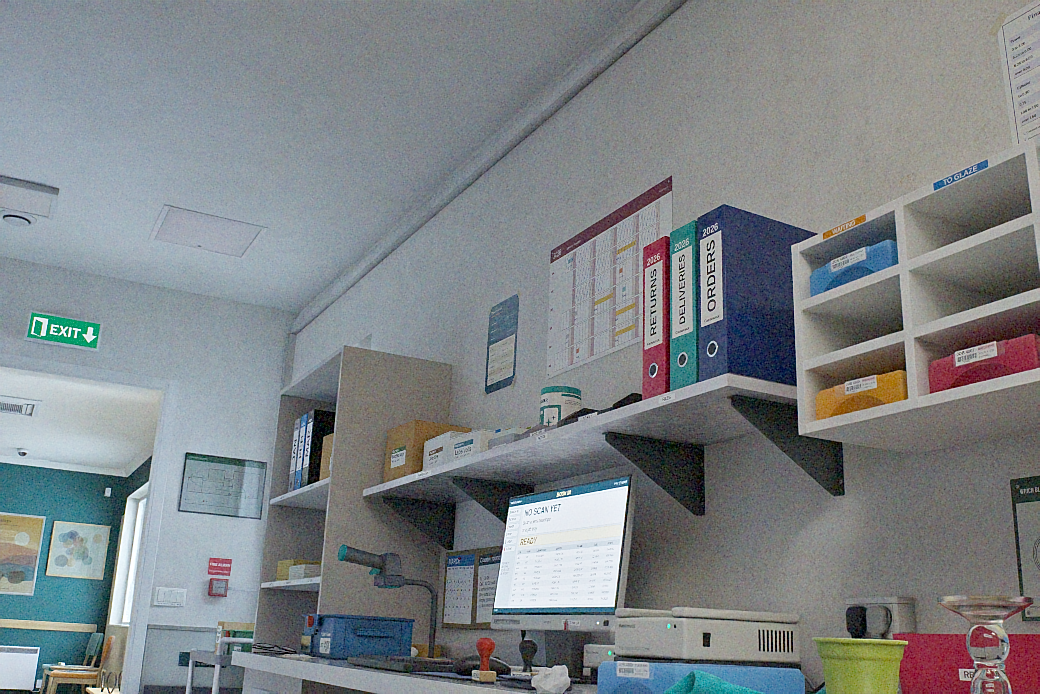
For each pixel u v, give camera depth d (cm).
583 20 284.9
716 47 238.3
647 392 187.7
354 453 324.6
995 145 161.5
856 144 190.5
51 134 365.2
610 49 277.4
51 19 294.3
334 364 349.6
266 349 545.9
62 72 323.1
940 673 125.5
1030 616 141.6
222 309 539.4
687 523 217.0
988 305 127.5
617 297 258.6
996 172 131.9
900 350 143.6
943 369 132.6
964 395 128.4
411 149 365.8
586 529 223.4
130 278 515.8
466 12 283.7
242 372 536.5
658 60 261.1
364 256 452.2
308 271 494.5
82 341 496.6
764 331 174.2
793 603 184.6
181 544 500.8
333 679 207.6
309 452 367.7
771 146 213.5
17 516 1105.4
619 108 275.3
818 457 178.3
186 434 514.8
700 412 185.4
